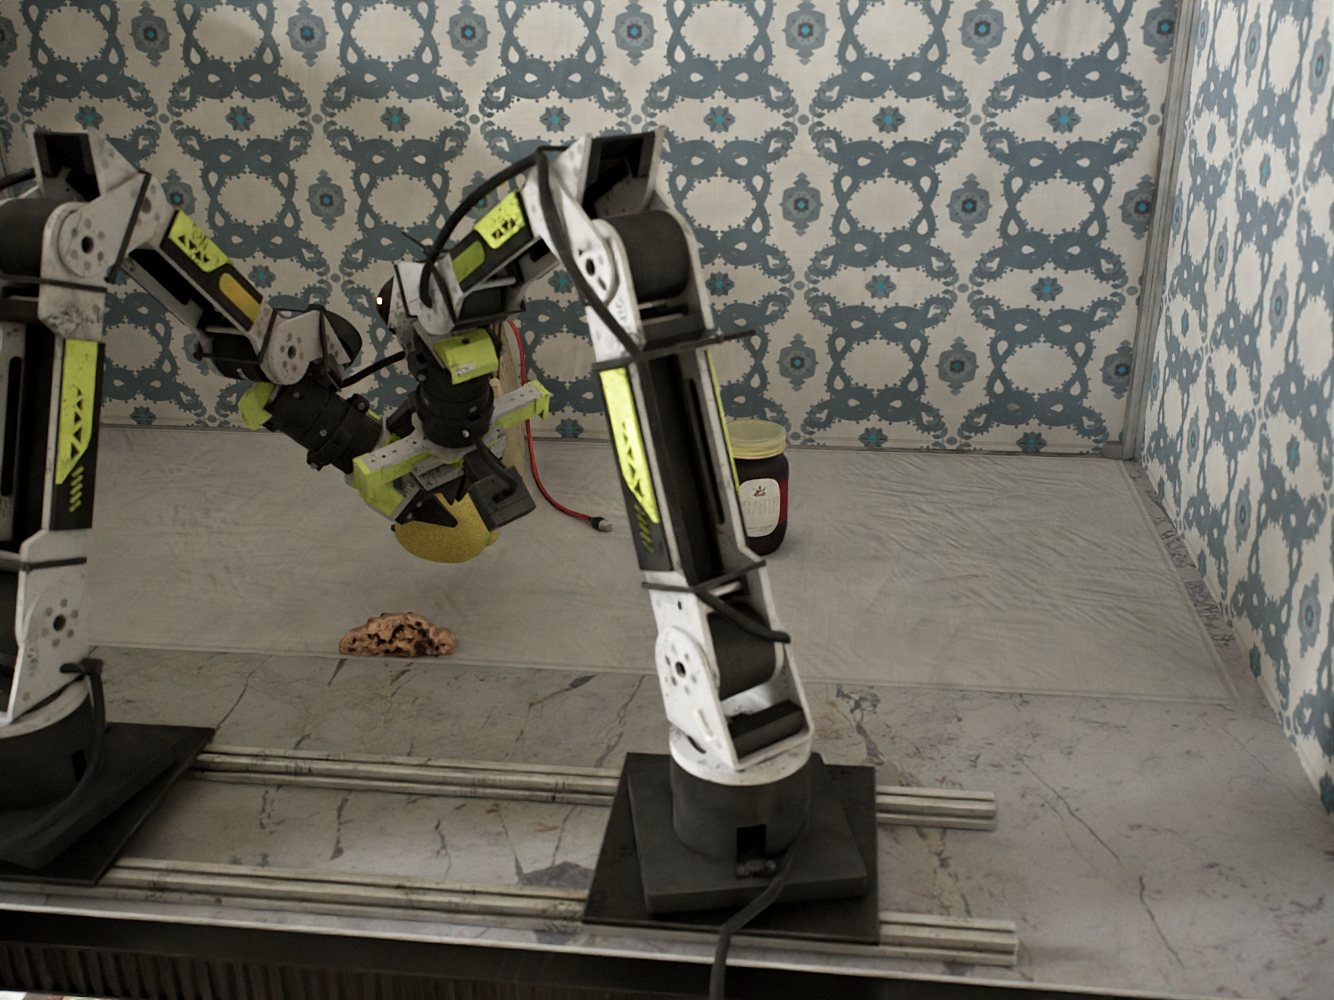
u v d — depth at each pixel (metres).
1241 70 1.258
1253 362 1.189
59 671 0.942
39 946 0.878
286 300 1.692
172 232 0.992
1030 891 0.904
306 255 1.665
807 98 1.516
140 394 1.770
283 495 1.554
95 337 0.941
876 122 1.517
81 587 0.959
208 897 0.900
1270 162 1.162
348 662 1.200
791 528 1.448
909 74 1.492
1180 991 0.818
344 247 1.654
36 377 0.961
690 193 1.575
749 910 0.829
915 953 0.844
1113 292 1.558
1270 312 1.147
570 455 1.657
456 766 1.015
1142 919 0.877
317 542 1.433
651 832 0.902
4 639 0.920
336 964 0.855
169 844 0.965
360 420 1.215
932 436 1.655
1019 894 0.901
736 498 0.878
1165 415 1.496
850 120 1.519
